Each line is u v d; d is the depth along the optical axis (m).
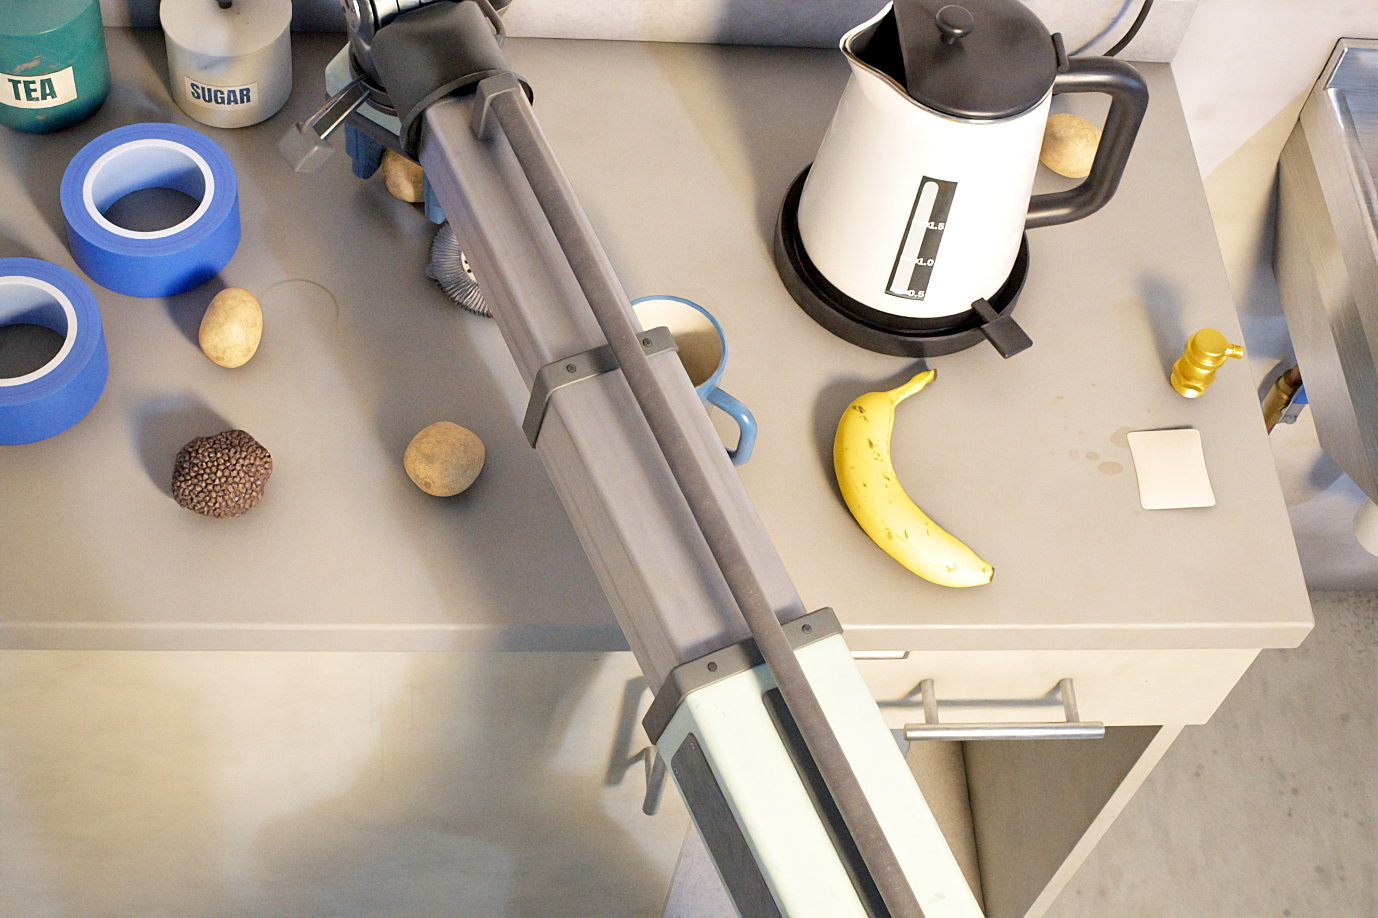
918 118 1.286
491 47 1.211
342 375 1.375
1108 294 1.487
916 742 2.135
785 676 1.030
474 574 1.305
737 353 1.421
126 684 1.366
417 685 1.390
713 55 1.572
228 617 1.269
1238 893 2.220
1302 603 1.361
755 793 1.032
